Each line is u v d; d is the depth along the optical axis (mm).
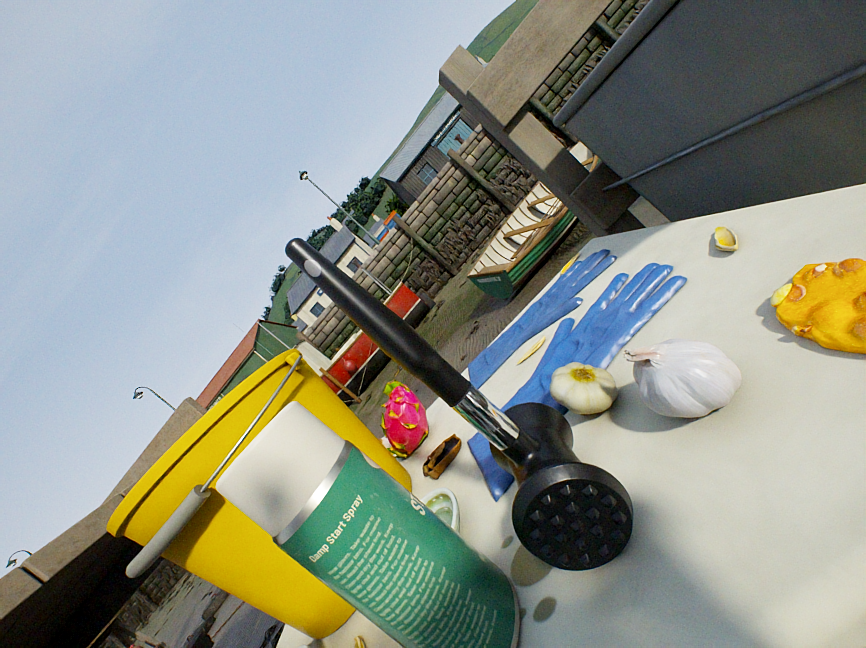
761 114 301
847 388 138
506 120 567
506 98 562
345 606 315
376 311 179
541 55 548
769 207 253
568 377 246
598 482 154
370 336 182
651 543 156
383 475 189
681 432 183
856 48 230
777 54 263
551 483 156
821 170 310
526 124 583
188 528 285
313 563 158
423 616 160
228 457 280
